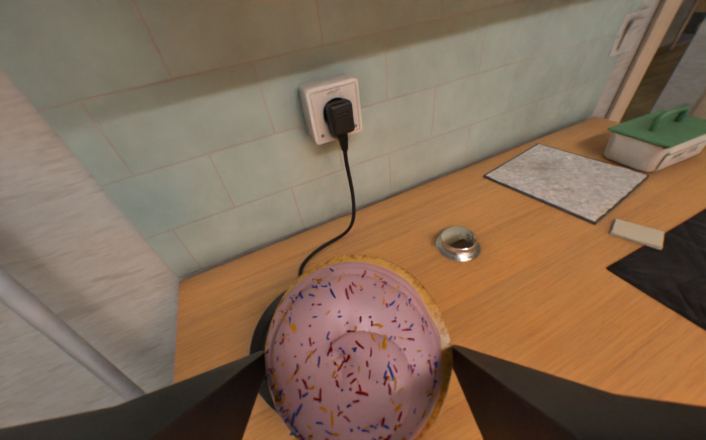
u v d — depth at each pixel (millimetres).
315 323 73
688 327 316
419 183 619
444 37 445
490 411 64
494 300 374
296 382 68
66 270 406
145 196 389
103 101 315
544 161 601
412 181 596
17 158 317
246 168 428
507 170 594
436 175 617
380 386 65
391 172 556
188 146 377
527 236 452
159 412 51
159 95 333
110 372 433
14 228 352
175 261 465
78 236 388
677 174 517
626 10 581
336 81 378
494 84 542
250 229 492
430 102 503
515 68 542
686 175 511
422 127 527
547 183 542
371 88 441
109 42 291
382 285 81
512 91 573
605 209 468
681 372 285
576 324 335
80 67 293
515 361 314
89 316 462
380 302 77
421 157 568
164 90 333
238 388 72
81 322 462
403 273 98
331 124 382
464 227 487
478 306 370
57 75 289
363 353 68
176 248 452
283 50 362
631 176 524
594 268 390
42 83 288
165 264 468
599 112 763
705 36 1171
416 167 578
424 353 73
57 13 266
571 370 300
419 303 87
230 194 440
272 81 376
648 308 338
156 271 468
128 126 337
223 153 401
